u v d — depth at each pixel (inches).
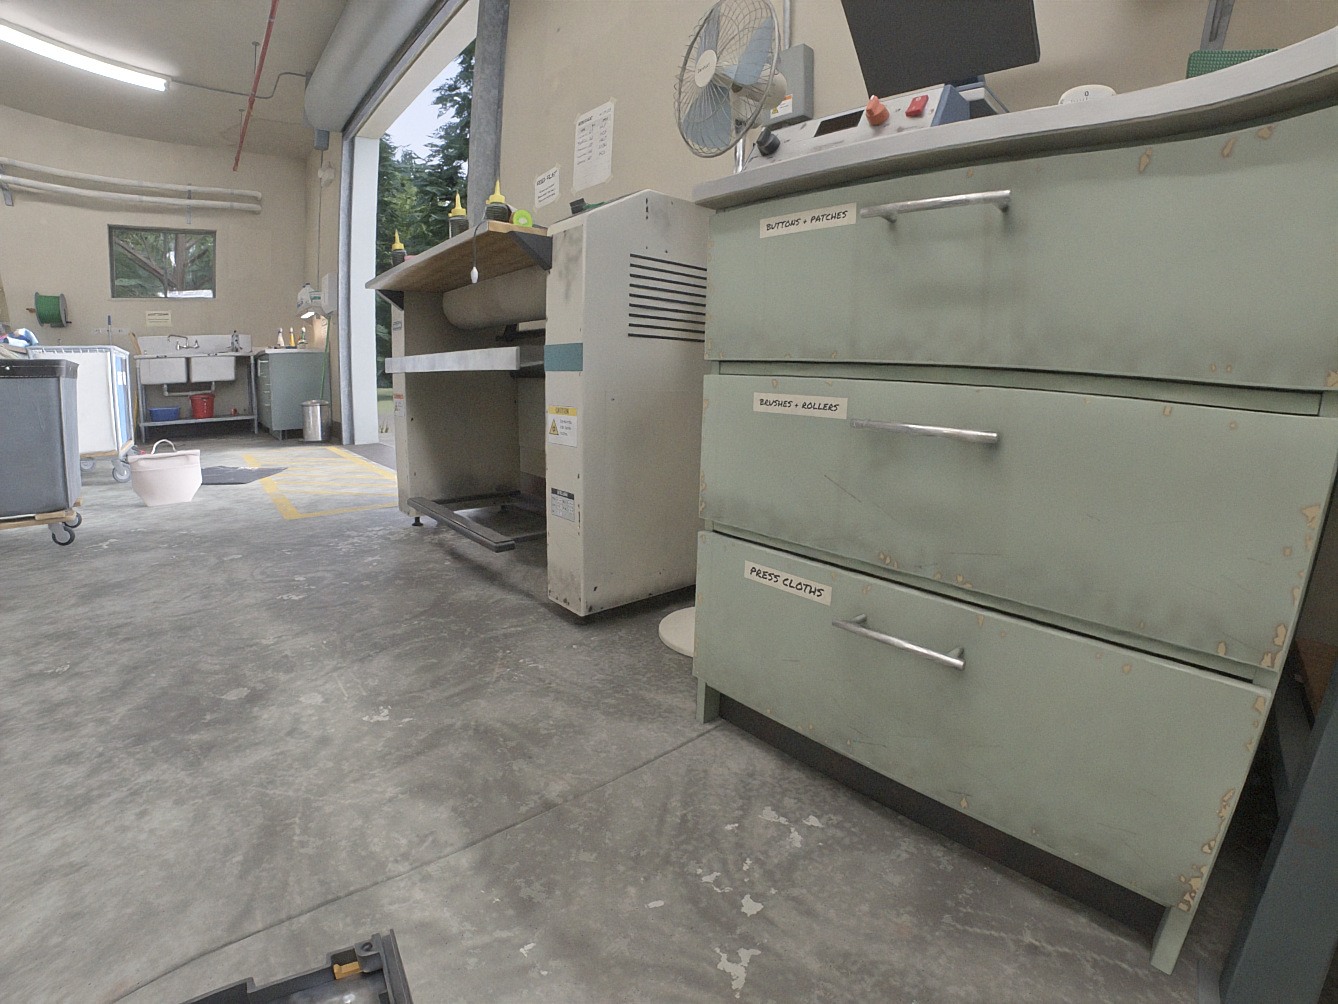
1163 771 18.86
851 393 27.87
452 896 24.31
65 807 25.88
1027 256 20.93
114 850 23.66
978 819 25.68
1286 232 14.57
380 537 82.55
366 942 15.56
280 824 27.25
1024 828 23.23
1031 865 24.99
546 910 24.04
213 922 20.84
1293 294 14.67
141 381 197.03
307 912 22.34
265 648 46.74
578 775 33.92
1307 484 15.02
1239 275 15.63
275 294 244.59
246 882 23.18
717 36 42.56
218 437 218.09
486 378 90.83
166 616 50.95
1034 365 21.44
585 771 34.34
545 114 86.42
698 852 28.06
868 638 28.71
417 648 49.17
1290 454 15.27
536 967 21.04
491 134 97.82
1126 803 19.92
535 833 28.92
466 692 42.62
